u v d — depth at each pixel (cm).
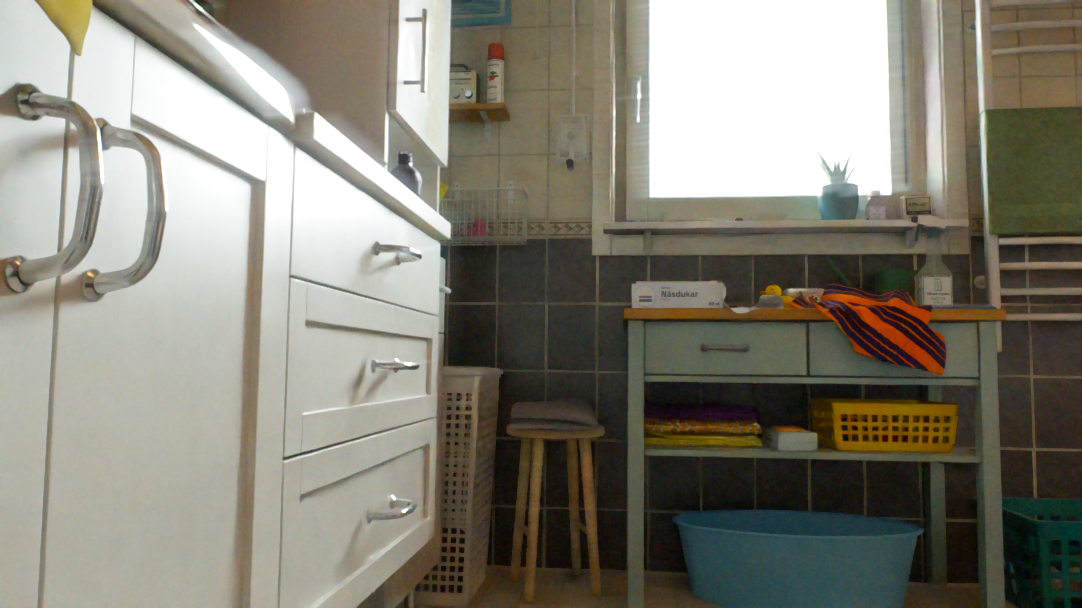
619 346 222.8
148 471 53.0
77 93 44.8
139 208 52.0
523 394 224.9
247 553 66.4
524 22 233.5
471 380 186.7
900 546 183.4
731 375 199.8
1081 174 201.0
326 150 79.0
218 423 62.3
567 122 224.2
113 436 49.3
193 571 58.6
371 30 143.0
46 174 42.4
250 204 67.5
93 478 46.3
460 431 186.7
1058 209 201.3
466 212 216.7
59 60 43.4
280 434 71.9
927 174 226.1
